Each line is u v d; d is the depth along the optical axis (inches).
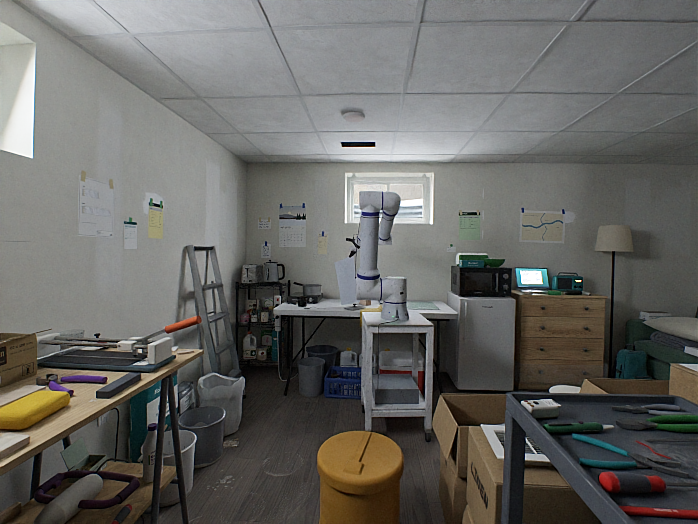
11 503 47.48
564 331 116.13
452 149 116.88
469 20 51.22
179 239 91.30
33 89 50.56
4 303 46.93
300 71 67.01
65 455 50.59
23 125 50.73
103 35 55.14
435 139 106.79
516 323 120.89
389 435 87.50
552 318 116.32
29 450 26.70
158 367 45.93
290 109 85.39
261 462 75.33
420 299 135.28
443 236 134.43
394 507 50.30
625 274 130.38
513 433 31.95
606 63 61.69
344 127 97.58
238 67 65.62
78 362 45.32
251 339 131.27
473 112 85.55
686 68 62.15
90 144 61.49
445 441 55.88
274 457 77.30
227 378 91.93
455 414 64.93
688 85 68.44
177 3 48.10
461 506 53.42
